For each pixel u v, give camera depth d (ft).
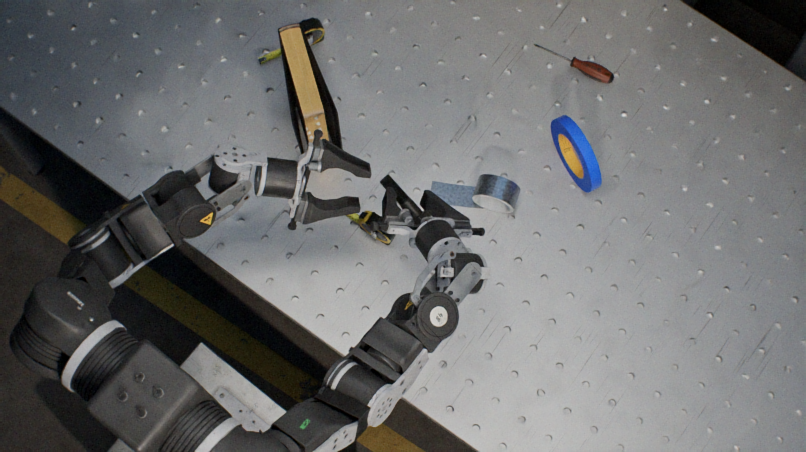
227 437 5.172
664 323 7.042
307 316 7.002
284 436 5.302
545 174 7.232
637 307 7.066
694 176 7.234
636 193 7.205
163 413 5.090
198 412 5.185
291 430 5.351
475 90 7.368
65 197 9.601
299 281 7.056
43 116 7.314
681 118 7.330
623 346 6.966
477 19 7.534
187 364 7.691
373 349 5.745
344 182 7.213
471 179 7.221
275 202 7.179
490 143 7.281
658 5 7.524
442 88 7.370
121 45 7.436
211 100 7.344
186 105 7.377
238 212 7.162
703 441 6.826
